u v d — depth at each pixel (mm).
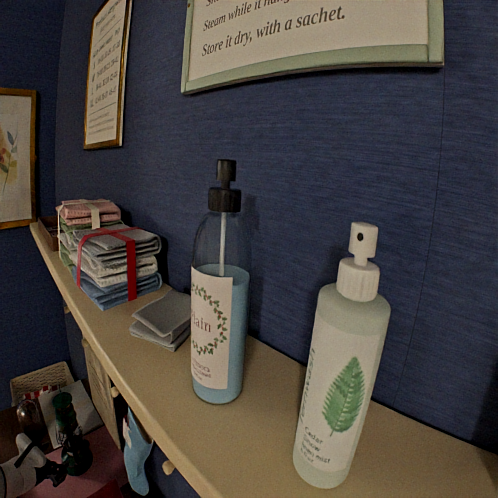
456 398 194
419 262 215
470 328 186
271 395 252
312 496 157
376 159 233
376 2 199
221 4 324
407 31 186
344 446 152
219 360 223
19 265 1087
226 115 354
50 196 1173
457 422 193
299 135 285
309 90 271
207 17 344
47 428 772
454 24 166
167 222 473
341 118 251
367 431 209
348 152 251
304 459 167
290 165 297
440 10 160
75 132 861
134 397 230
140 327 310
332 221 271
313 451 160
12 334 1082
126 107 555
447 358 201
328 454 154
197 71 368
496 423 167
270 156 314
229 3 315
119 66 547
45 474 486
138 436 539
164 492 661
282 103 295
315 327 162
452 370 197
